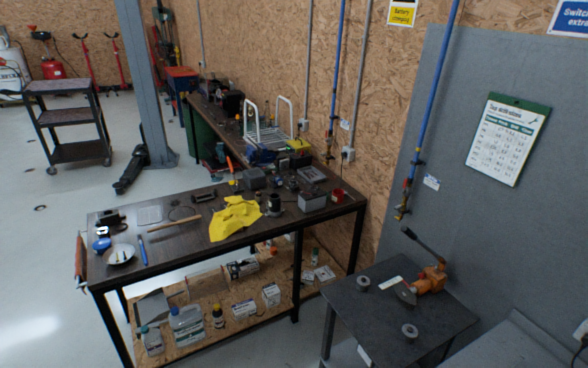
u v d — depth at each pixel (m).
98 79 7.259
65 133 5.202
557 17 1.030
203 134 4.363
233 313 2.144
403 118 1.693
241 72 3.628
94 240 1.658
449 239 1.609
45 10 6.298
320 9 2.103
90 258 1.548
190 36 5.313
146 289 2.585
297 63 2.512
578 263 1.138
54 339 2.197
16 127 5.345
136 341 1.995
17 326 2.270
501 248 1.378
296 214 1.911
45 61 6.453
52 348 2.142
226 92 3.264
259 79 3.230
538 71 1.112
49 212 3.405
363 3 1.757
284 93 2.821
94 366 2.051
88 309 2.408
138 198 3.686
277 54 2.770
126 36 3.551
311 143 2.604
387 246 2.051
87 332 2.249
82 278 1.550
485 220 1.414
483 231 1.435
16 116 5.778
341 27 1.894
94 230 1.725
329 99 2.244
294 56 2.528
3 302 2.435
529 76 1.139
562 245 1.169
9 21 6.128
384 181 1.936
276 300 2.227
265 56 2.988
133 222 1.794
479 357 1.252
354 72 1.950
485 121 1.300
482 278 1.494
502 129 1.249
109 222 1.749
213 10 3.991
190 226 1.781
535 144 1.172
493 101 1.256
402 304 1.564
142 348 1.958
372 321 1.488
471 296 1.571
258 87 3.298
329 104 2.258
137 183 3.964
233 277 2.433
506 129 1.236
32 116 3.652
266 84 3.109
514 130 1.211
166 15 5.834
